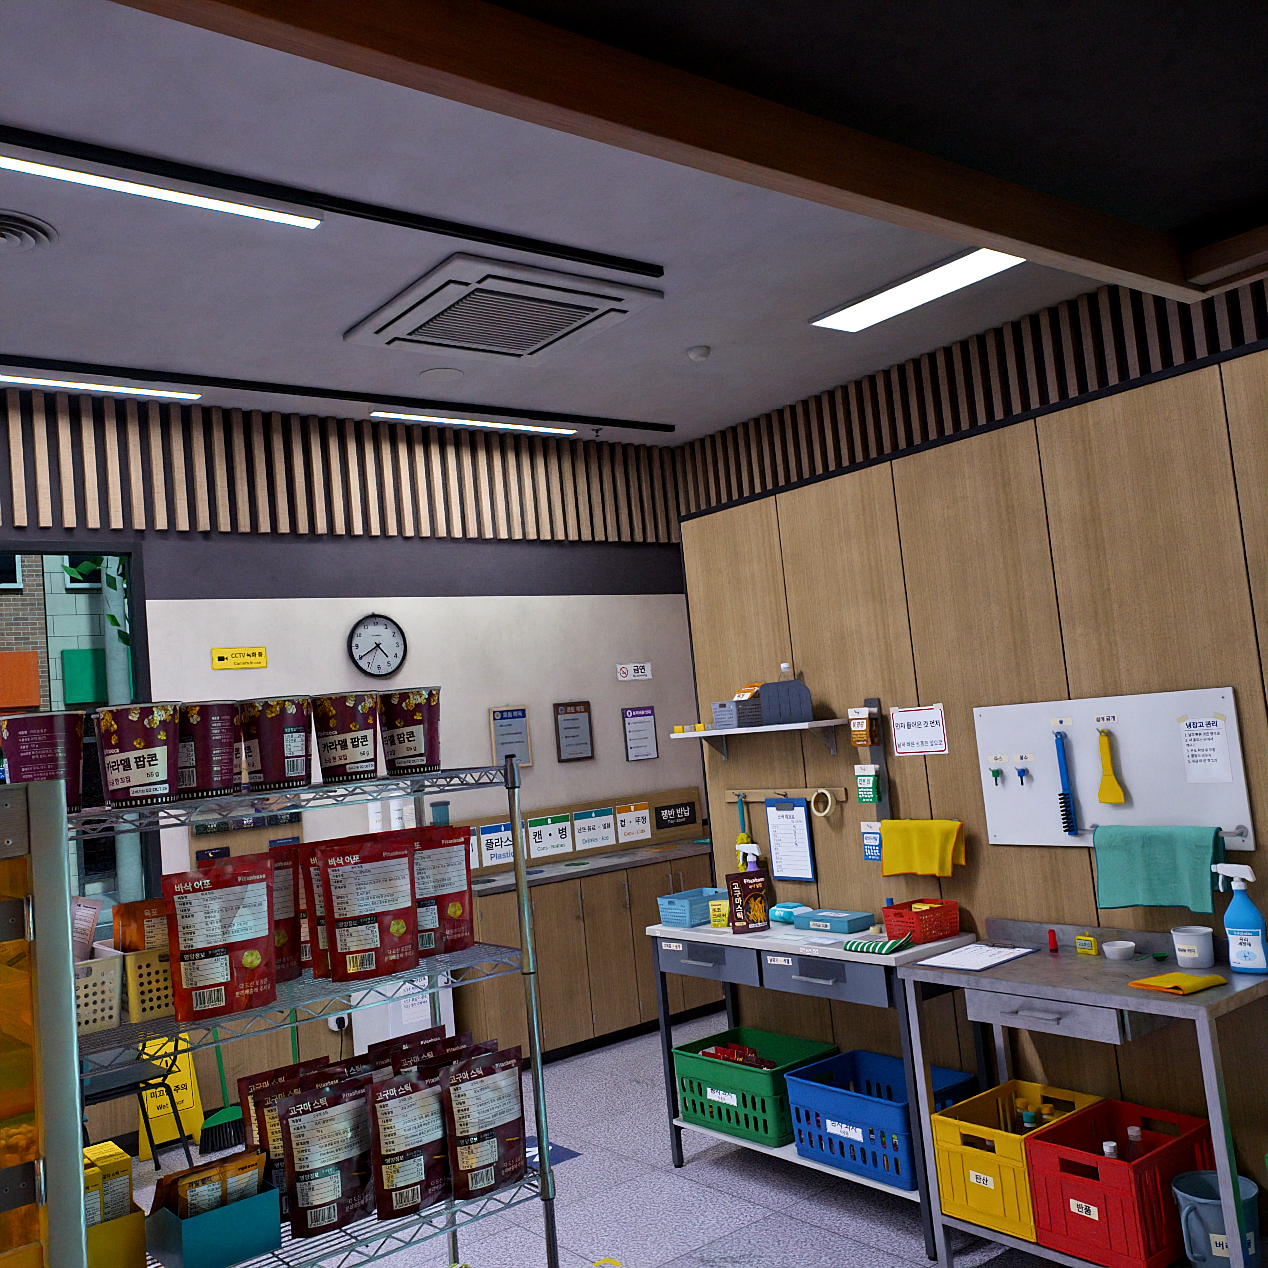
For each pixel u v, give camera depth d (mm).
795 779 4393
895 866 3946
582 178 3741
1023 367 5611
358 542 6153
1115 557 3397
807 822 4324
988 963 3382
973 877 3797
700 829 7279
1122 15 698
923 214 837
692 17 656
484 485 6614
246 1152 1884
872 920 4045
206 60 2942
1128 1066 3410
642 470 7332
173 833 5424
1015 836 3659
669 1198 4132
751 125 738
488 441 6713
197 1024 1726
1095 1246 3032
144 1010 1805
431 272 4337
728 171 742
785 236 4351
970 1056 3826
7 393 5196
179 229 3838
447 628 6408
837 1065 4116
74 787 1728
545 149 3535
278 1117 1855
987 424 3708
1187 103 813
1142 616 3340
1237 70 776
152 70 2964
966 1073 3813
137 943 1811
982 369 5763
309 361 5225
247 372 5296
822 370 6123
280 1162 1915
